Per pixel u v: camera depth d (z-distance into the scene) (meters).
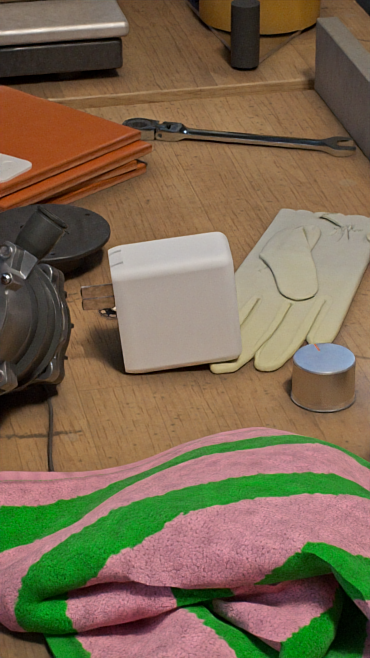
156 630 0.846
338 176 1.341
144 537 0.840
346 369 1.040
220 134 1.396
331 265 1.198
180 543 0.832
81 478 0.950
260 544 0.814
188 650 0.815
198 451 0.938
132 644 0.848
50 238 1.063
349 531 0.830
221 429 1.031
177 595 0.836
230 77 1.521
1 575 0.869
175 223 1.271
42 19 1.492
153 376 1.084
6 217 1.226
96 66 1.504
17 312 0.984
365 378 1.081
